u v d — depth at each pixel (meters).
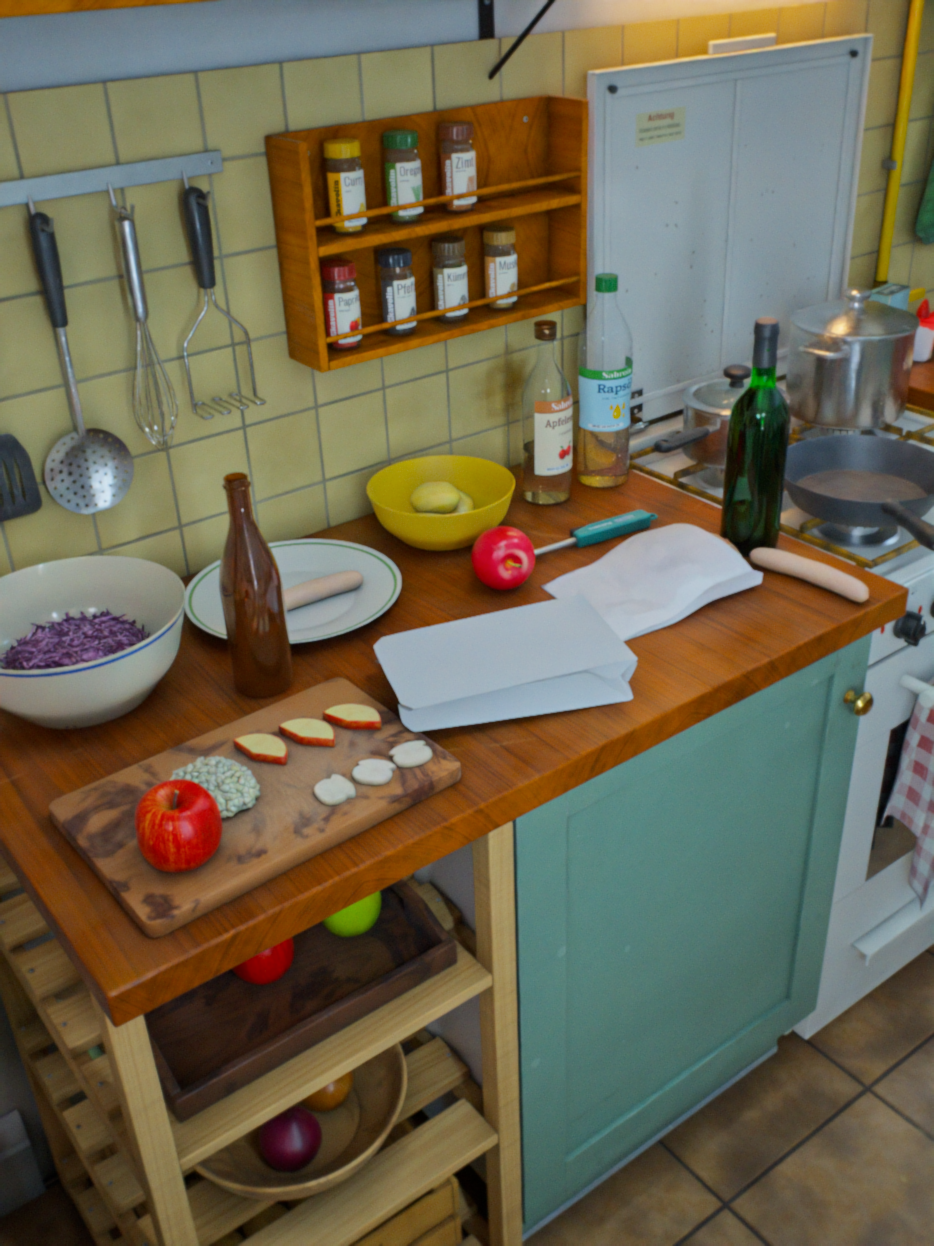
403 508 1.719
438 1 1.524
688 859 1.533
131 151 1.361
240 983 1.356
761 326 1.466
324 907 1.097
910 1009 2.111
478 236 1.675
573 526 1.695
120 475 1.480
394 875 1.137
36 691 1.228
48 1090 1.585
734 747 1.497
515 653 1.317
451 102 1.581
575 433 1.947
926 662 1.725
